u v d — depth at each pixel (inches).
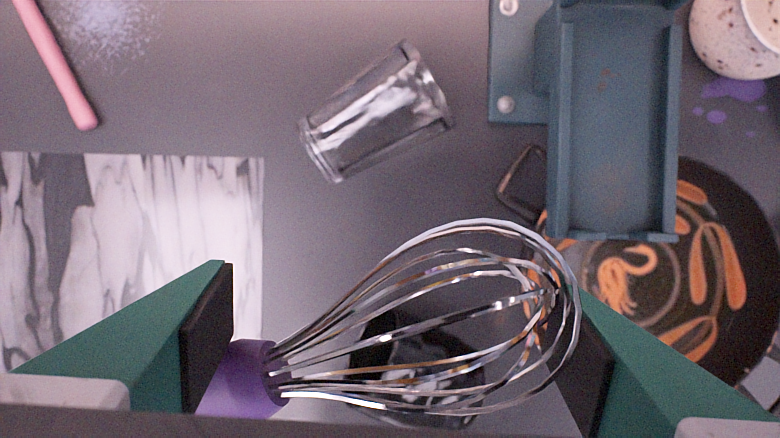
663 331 16.86
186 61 17.02
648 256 16.86
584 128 13.03
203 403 4.88
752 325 16.05
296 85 17.10
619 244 16.82
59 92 16.98
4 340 17.08
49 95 16.97
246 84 17.07
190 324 4.01
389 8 17.09
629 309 16.88
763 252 15.83
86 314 17.11
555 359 5.03
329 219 17.22
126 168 17.02
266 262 17.22
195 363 4.13
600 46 12.99
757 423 3.11
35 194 16.99
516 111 16.93
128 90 17.01
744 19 14.37
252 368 4.90
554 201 12.85
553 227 12.88
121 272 17.09
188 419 2.26
